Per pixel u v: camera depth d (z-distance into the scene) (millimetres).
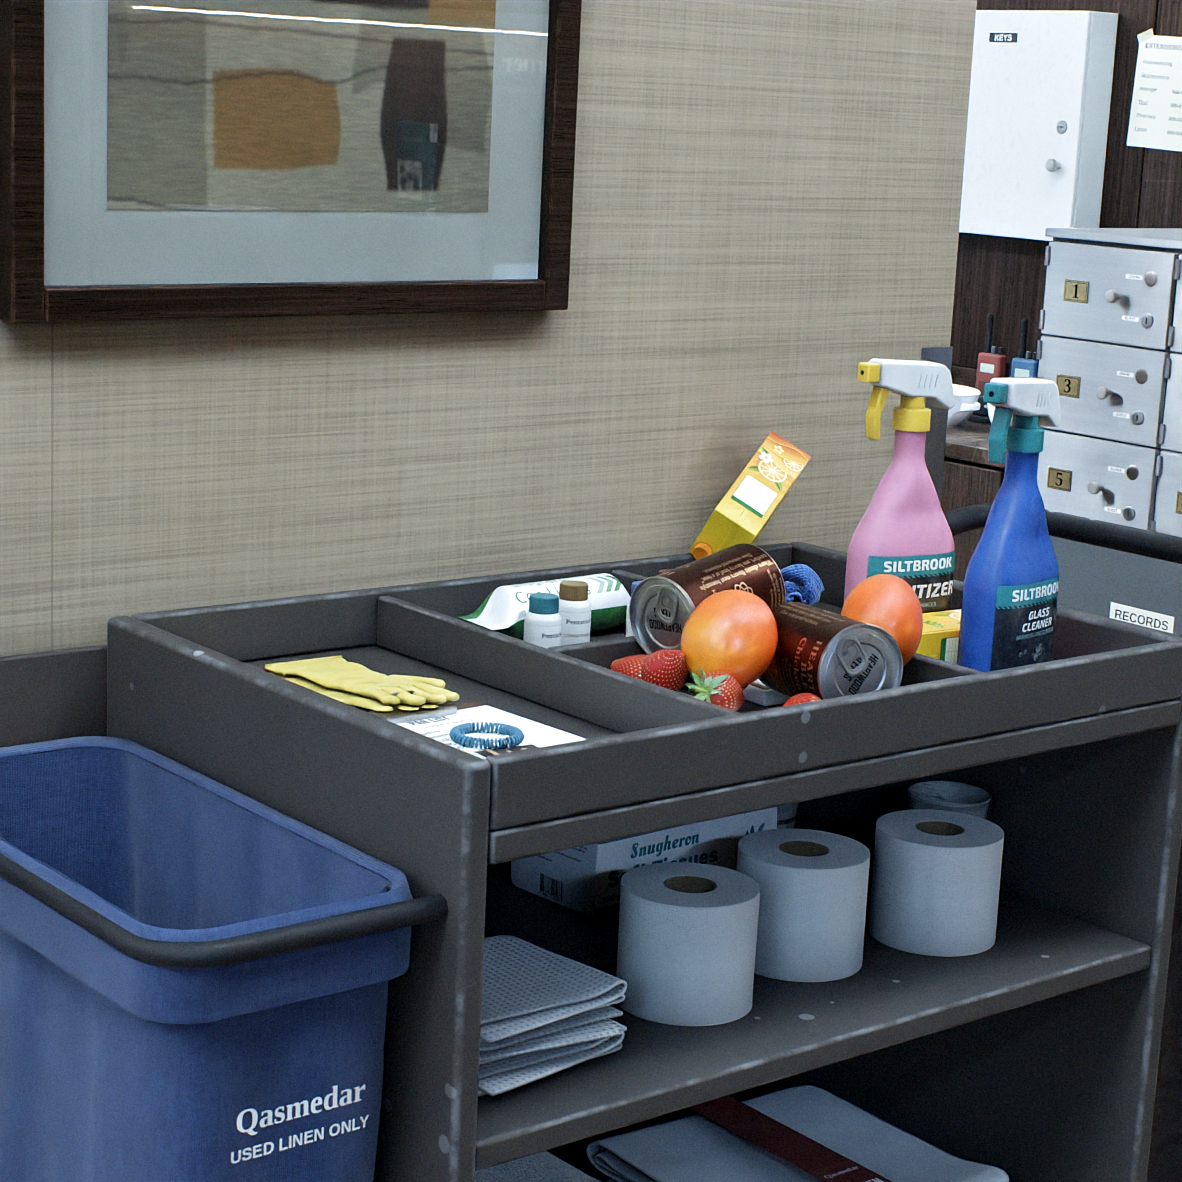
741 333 2390
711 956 1859
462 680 1996
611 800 1654
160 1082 1536
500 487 2234
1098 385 3987
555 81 2154
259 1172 1577
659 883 1900
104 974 1539
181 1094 1530
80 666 1981
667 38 2259
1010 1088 2249
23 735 1960
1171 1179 2259
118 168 1912
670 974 1861
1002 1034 2251
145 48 1908
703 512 2403
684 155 2299
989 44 4549
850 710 1790
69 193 1890
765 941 1977
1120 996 2136
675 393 2349
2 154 1852
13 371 1902
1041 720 1936
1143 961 2097
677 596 1933
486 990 1781
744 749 1727
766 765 1744
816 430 2482
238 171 1982
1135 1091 2133
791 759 1760
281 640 2040
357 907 1567
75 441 1948
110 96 1896
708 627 1873
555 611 1994
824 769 1786
